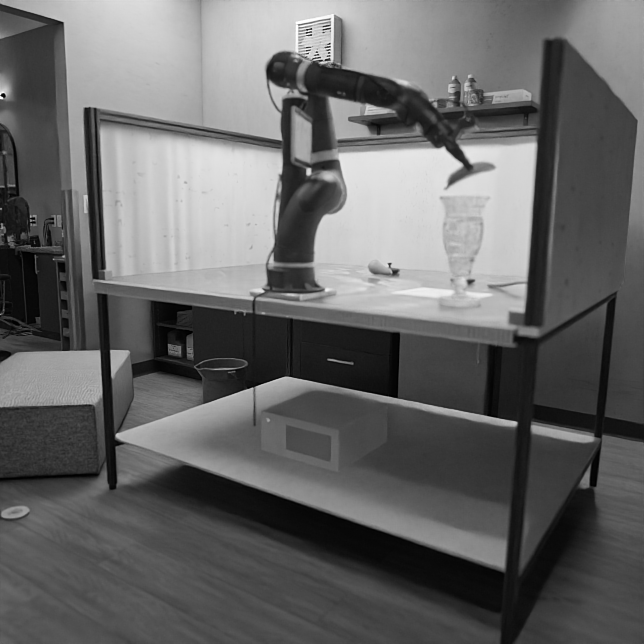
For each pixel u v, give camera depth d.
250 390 3.231
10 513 2.297
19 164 6.056
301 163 1.875
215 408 2.921
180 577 1.929
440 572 1.976
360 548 2.117
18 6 3.331
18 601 1.789
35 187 5.952
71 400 2.616
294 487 2.079
